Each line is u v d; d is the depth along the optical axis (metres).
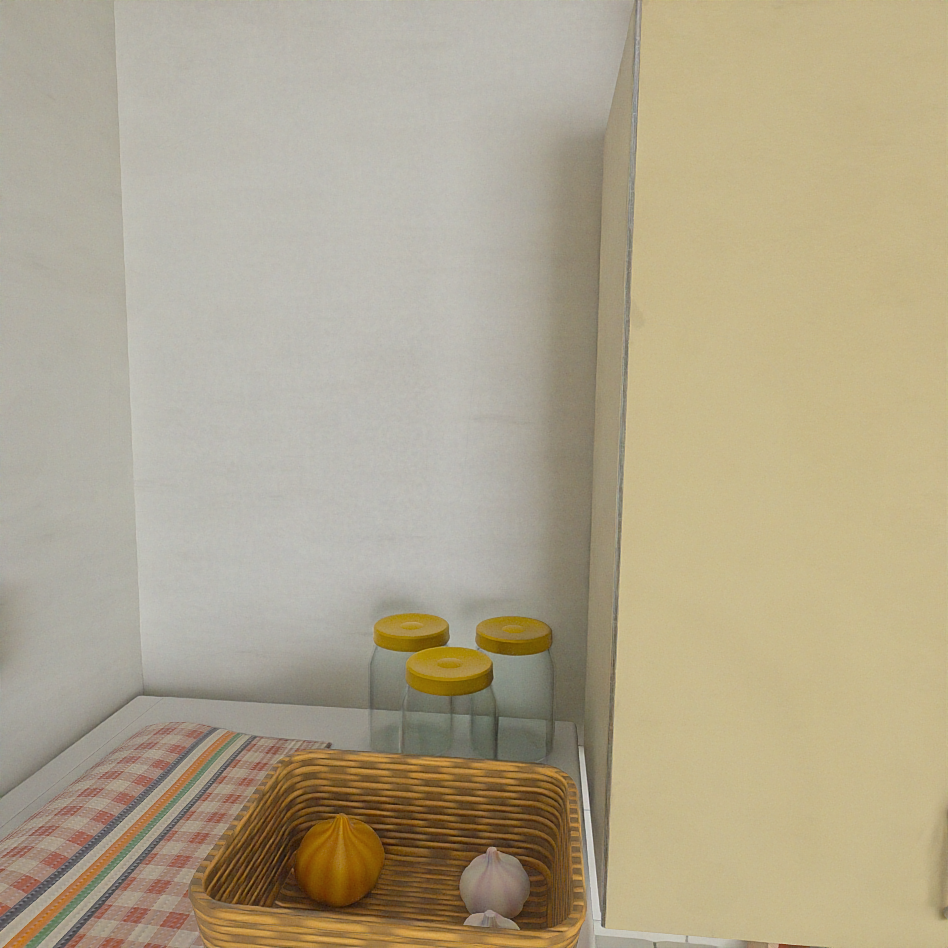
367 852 0.529
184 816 0.635
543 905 0.530
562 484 0.864
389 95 0.832
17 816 0.645
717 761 0.557
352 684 0.923
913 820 0.547
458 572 0.891
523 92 0.816
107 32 0.841
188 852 0.584
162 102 0.860
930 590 0.526
